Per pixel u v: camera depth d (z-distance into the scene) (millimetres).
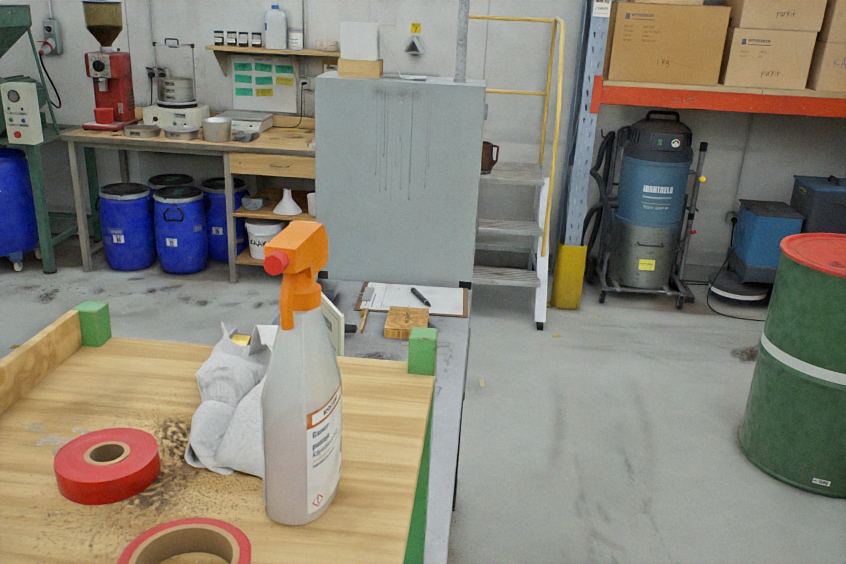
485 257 5175
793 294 2813
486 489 2840
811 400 2817
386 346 1978
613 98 4099
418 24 4682
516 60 4702
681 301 4556
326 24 4737
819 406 2804
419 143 2252
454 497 2696
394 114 2228
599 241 5062
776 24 3970
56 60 4987
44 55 4983
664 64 4062
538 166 4693
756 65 4052
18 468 752
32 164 4448
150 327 4032
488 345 4007
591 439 3195
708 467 3040
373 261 2400
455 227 2333
